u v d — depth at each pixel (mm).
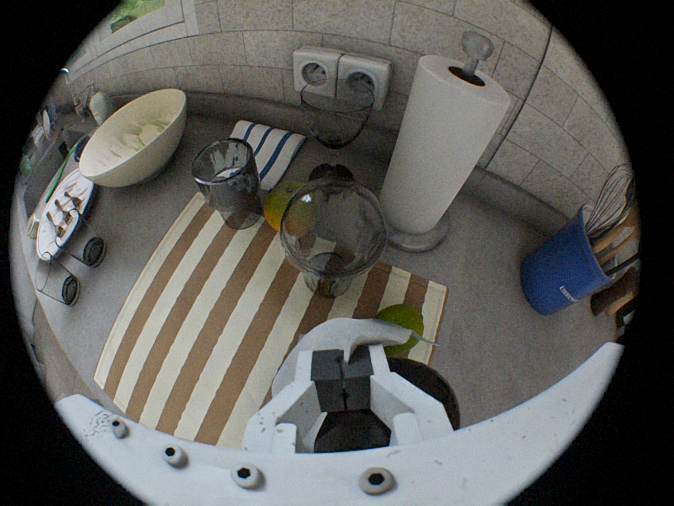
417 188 280
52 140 565
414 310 268
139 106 409
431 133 216
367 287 331
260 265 342
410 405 55
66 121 655
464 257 357
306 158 443
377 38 271
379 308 318
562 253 244
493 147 333
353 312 315
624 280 201
